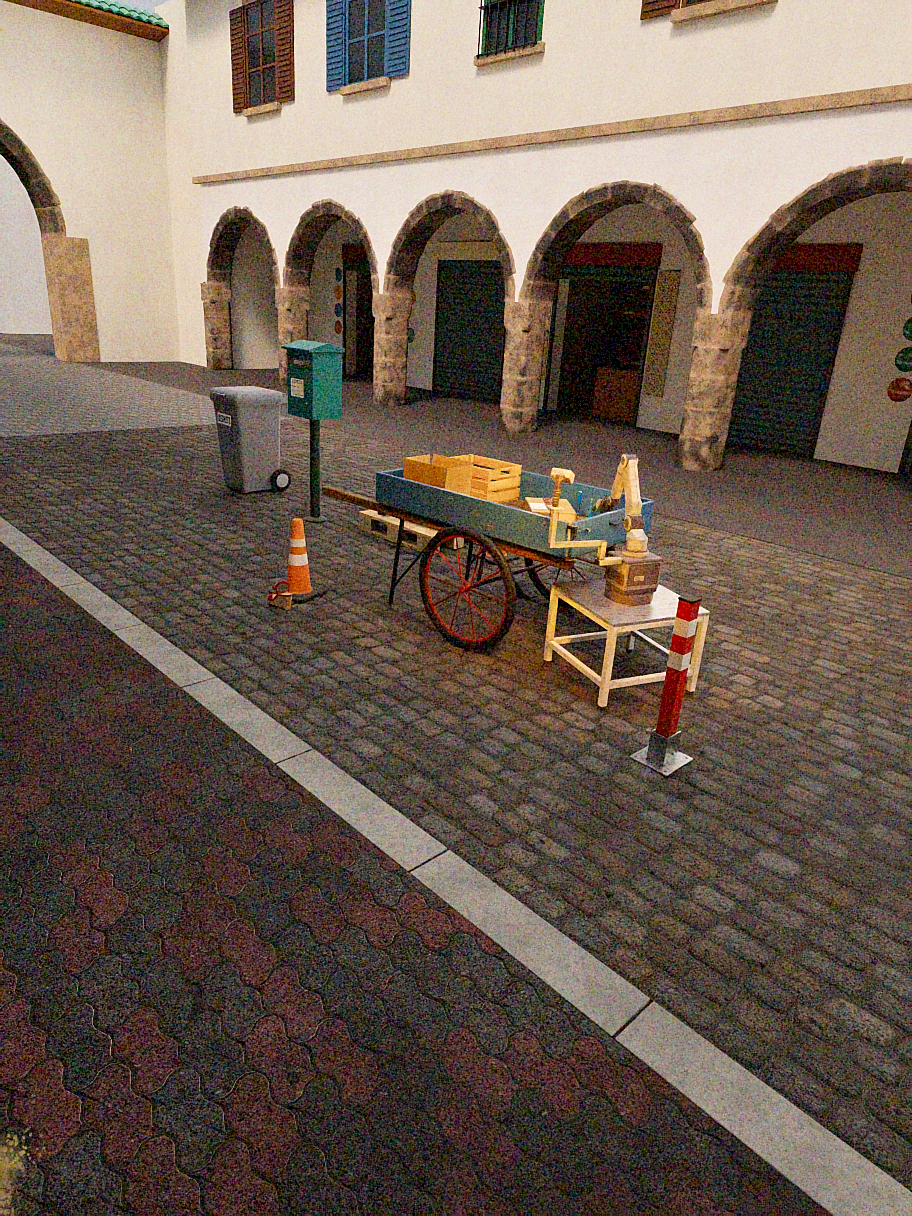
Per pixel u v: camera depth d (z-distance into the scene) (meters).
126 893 2.351
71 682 3.553
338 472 8.042
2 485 6.753
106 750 3.055
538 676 3.895
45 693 3.441
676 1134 1.757
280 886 2.413
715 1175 1.678
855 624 4.829
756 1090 1.868
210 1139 1.686
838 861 2.692
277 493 7.067
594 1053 1.937
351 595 4.782
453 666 3.943
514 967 2.172
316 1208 1.572
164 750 3.077
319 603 4.631
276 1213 1.560
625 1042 1.970
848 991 2.166
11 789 2.787
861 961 2.268
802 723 3.596
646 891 2.489
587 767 3.144
